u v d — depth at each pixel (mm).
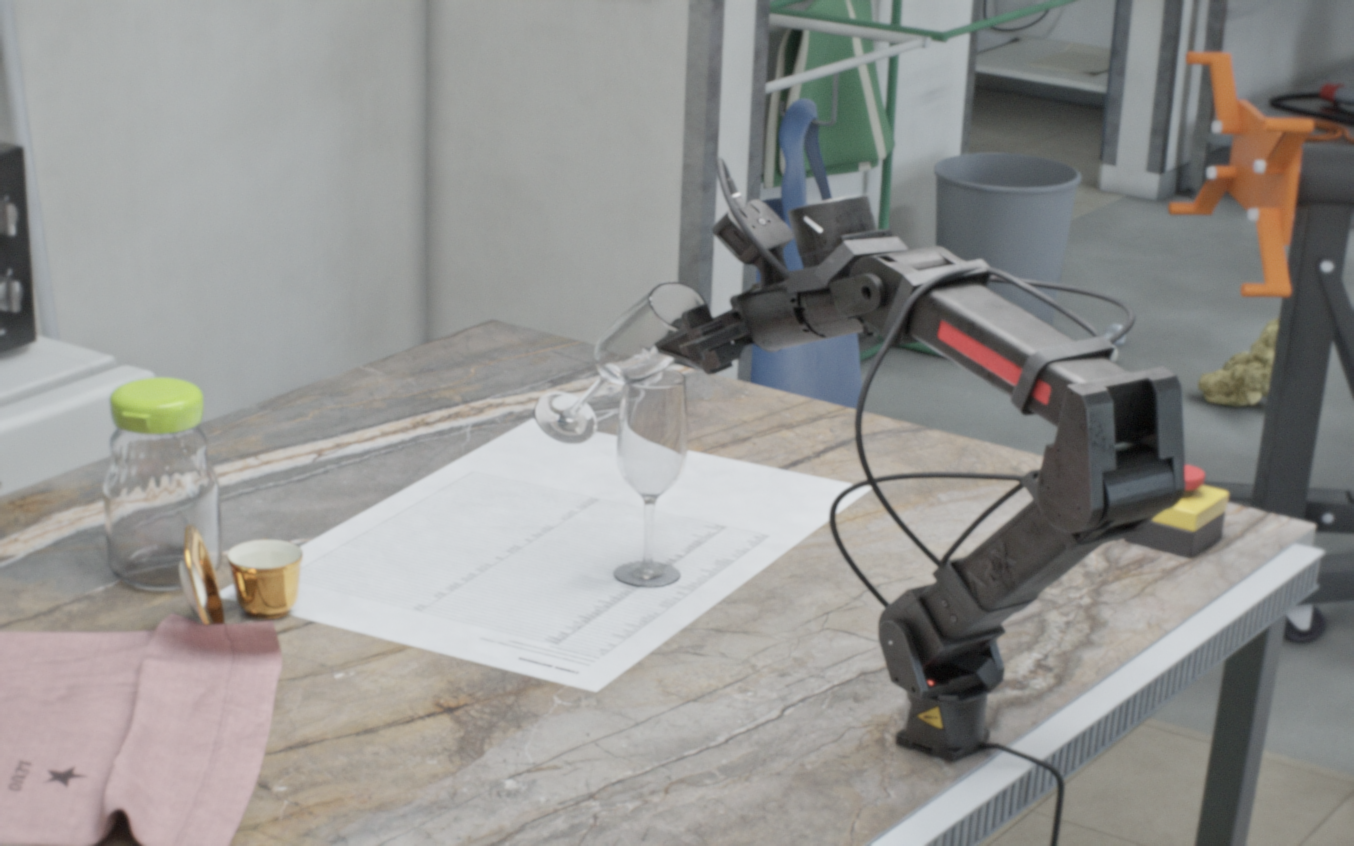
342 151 3889
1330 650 3995
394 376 2804
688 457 2601
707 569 2342
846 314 1954
